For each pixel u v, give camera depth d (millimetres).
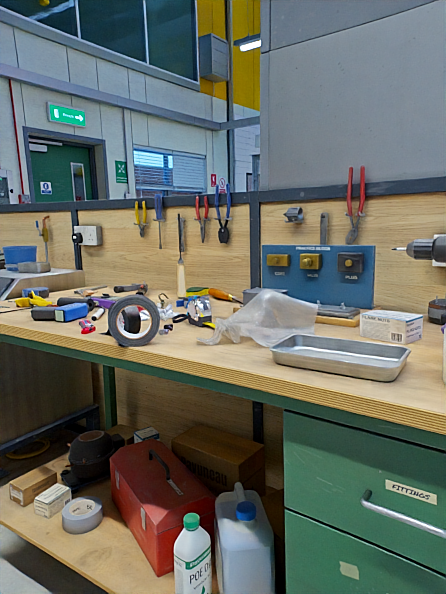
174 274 1950
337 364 848
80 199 5742
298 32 1513
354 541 846
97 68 5600
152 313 1068
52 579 1629
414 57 1333
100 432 1819
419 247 911
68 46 5245
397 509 791
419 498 767
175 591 1199
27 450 2252
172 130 6714
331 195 1495
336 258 1374
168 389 2069
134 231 2050
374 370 815
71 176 5626
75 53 5347
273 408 1757
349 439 821
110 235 2143
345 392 776
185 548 1162
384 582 826
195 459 1624
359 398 761
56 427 2092
